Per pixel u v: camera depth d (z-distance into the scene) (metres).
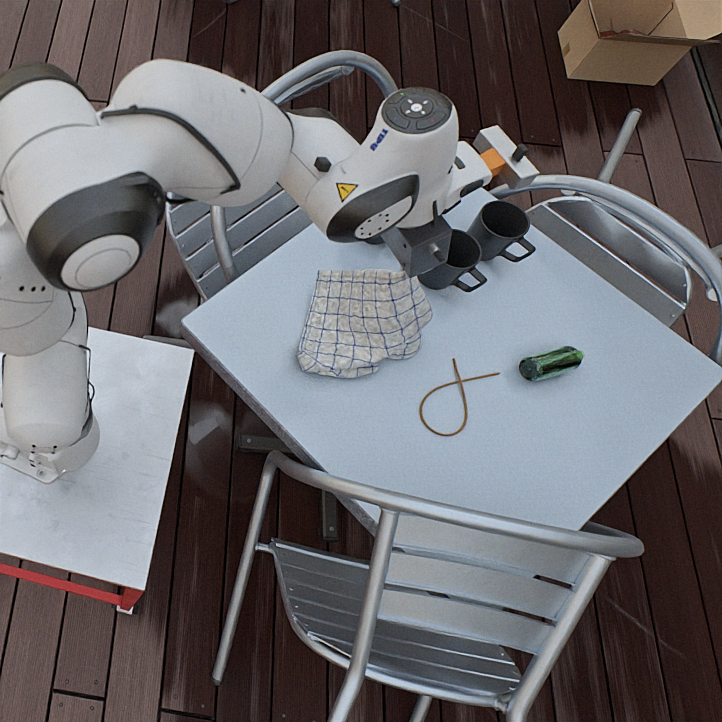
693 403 1.127
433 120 0.674
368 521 1.070
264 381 1.162
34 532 1.085
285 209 1.645
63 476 1.123
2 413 1.083
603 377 1.151
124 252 0.512
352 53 1.250
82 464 1.127
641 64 2.333
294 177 0.774
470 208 1.308
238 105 0.537
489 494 1.070
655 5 2.377
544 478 1.079
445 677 1.079
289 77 1.196
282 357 1.181
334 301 1.176
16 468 1.122
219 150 0.536
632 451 1.094
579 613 0.952
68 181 0.499
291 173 0.777
